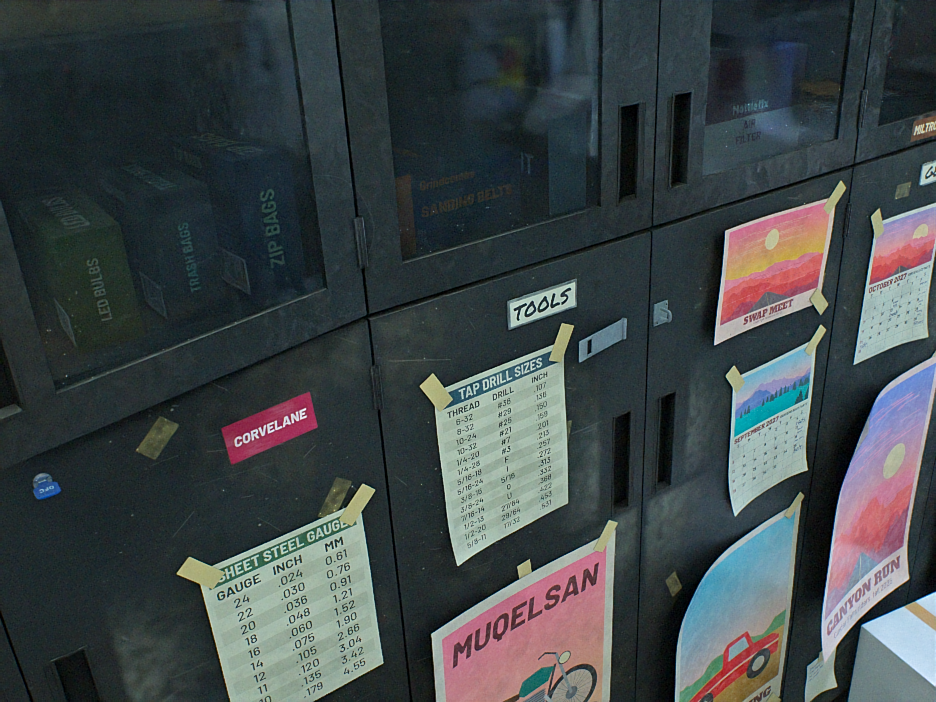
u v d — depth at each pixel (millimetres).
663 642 1725
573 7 1712
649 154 1271
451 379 1208
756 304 1518
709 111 1414
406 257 1121
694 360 1485
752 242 1457
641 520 1556
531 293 1234
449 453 1249
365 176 1034
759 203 1442
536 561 1434
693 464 1583
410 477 1226
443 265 1137
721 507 1679
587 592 1532
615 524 1511
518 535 1389
